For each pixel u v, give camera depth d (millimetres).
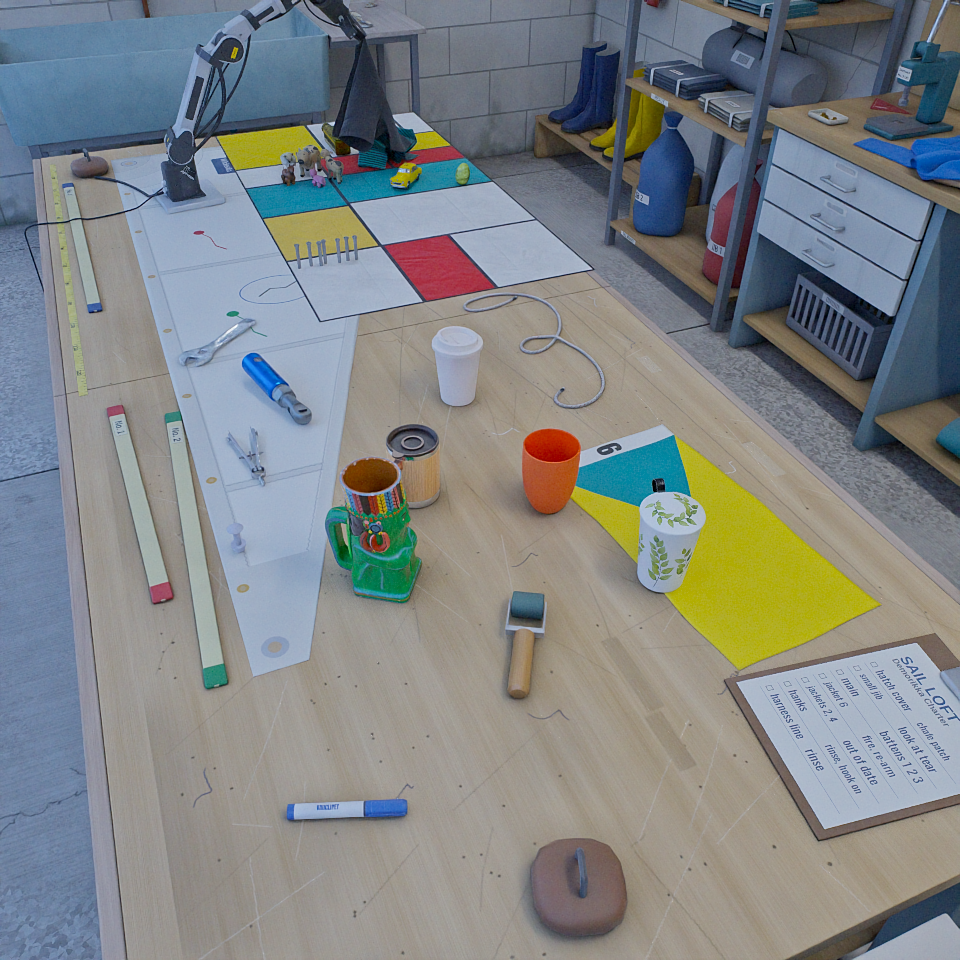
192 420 1599
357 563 1245
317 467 1501
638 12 3438
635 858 974
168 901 935
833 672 1166
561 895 904
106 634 1217
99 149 4140
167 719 1110
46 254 2131
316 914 925
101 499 1435
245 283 2018
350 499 1166
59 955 1654
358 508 1168
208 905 932
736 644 1206
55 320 1885
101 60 3367
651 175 3681
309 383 1698
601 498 1442
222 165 2589
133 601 1264
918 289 2491
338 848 981
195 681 1156
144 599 1267
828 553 1346
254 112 3702
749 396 3101
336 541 1258
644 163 3712
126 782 1043
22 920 1703
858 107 2848
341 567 1318
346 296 1970
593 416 1621
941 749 1077
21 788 1919
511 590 1284
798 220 2841
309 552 1342
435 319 1895
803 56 3161
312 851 978
